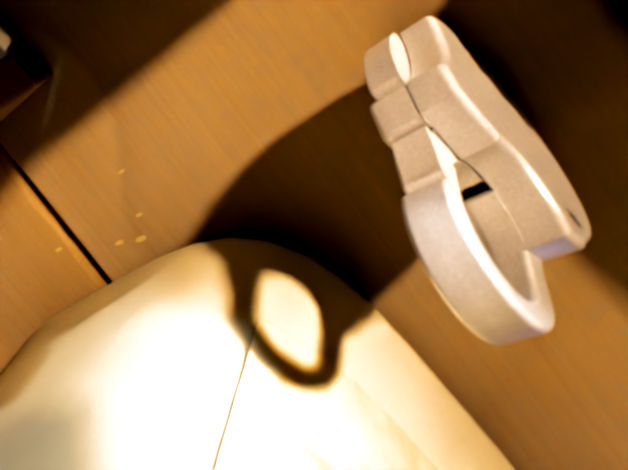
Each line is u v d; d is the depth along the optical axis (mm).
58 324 184
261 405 108
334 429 110
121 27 150
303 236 153
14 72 153
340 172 142
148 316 139
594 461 145
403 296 148
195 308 132
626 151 115
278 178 149
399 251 144
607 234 122
